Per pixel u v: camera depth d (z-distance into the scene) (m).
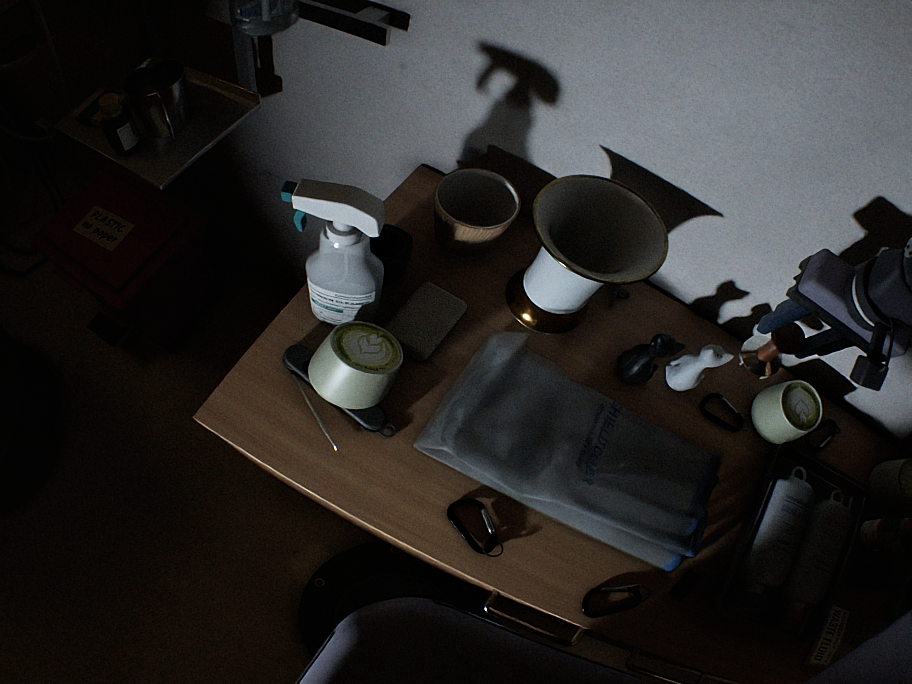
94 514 1.325
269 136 0.965
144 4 0.667
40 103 1.359
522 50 0.564
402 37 0.622
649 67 0.504
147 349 1.541
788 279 0.652
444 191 0.713
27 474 1.231
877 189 0.462
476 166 0.785
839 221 0.529
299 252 1.360
